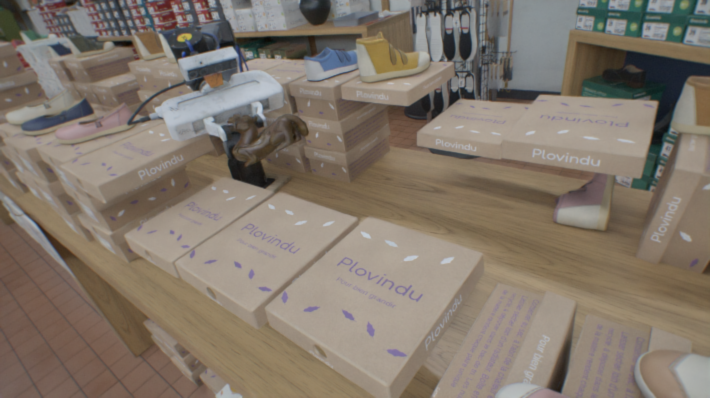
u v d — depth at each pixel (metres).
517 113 0.788
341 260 0.484
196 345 0.618
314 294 0.441
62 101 1.012
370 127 0.999
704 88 0.567
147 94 1.357
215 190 0.697
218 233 0.576
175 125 0.586
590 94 2.235
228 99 0.634
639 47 1.803
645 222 0.686
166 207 0.870
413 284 0.432
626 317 0.547
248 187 0.687
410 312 0.399
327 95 0.868
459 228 0.770
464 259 0.452
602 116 0.662
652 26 1.732
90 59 1.652
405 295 0.420
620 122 0.633
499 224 0.762
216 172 1.168
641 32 1.808
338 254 0.494
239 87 0.664
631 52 2.278
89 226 0.856
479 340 0.394
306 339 0.399
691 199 0.546
